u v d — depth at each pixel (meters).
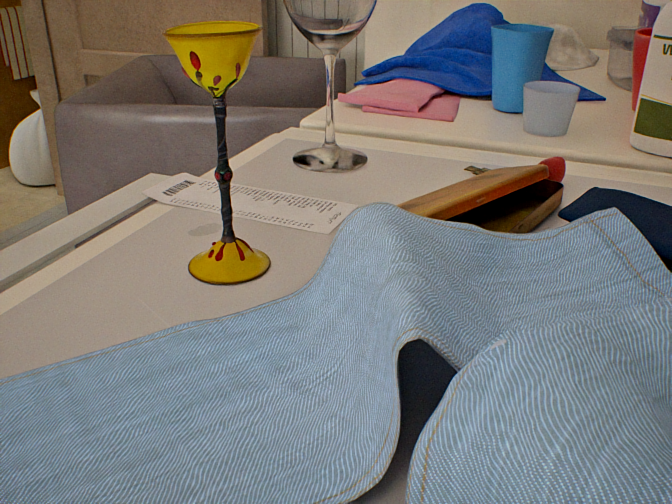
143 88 1.939
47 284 0.407
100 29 2.543
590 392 0.199
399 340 0.251
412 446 0.283
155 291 0.399
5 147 3.342
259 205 0.518
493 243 0.418
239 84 2.124
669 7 0.642
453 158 0.631
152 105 1.618
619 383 0.205
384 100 0.824
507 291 0.393
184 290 0.401
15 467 0.267
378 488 0.262
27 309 0.380
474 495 0.192
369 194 0.544
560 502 0.173
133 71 2.006
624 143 0.727
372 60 1.477
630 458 0.174
